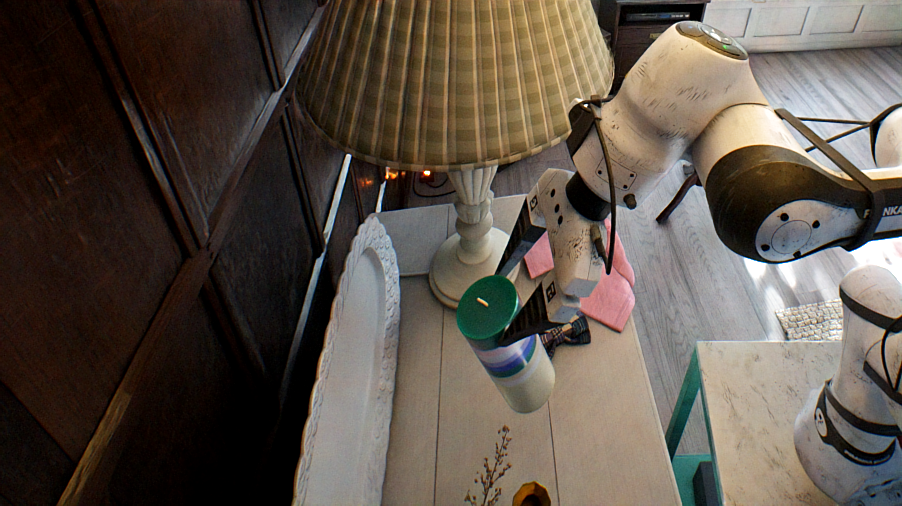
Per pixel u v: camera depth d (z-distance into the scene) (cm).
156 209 49.7
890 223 43.1
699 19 280.0
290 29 85.9
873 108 308.7
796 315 187.8
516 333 49.1
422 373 83.3
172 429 51.6
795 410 97.6
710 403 96.9
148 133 47.6
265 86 75.5
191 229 54.2
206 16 59.3
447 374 83.6
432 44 56.0
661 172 46.1
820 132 282.9
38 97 36.8
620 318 94.4
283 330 81.4
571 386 84.3
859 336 78.6
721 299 190.9
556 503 71.4
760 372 102.8
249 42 70.6
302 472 54.3
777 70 332.7
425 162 57.2
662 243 208.9
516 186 225.3
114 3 43.1
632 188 45.7
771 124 45.0
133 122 45.8
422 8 55.2
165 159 49.6
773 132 43.6
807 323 185.5
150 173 48.5
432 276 96.0
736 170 40.2
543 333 89.4
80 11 40.1
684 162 250.3
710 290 193.5
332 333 66.7
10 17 34.7
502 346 51.1
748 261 206.4
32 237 36.0
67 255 39.1
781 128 45.1
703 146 46.1
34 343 36.1
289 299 84.0
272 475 75.5
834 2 340.4
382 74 56.4
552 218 51.0
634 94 45.0
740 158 41.0
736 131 44.2
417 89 56.2
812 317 187.8
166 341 49.0
